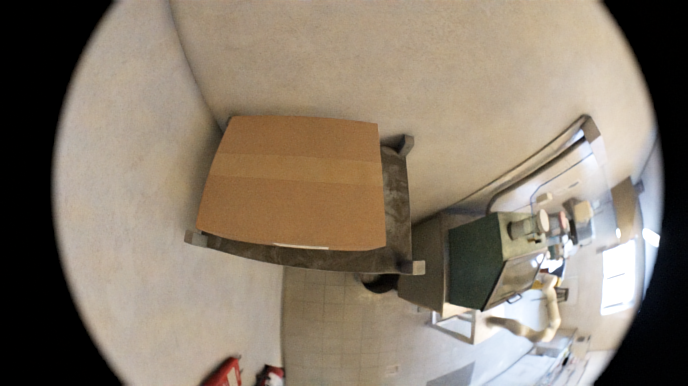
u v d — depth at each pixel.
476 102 0.337
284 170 0.286
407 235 0.414
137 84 0.101
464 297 0.755
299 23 0.210
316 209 0.270
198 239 0.278
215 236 0.323
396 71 0.303
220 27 0.175
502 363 1.220
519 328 0.562
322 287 1.555
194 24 0.141
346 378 1.137
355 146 0.331
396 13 0.192
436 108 0.380
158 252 0.207
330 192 0.286
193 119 0.310
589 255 1.175
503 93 0.290
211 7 0.127
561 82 0.180
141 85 0.112
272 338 0.977
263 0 0.154
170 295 0.211
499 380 0.928
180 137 0.276
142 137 0.155
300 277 1.555
